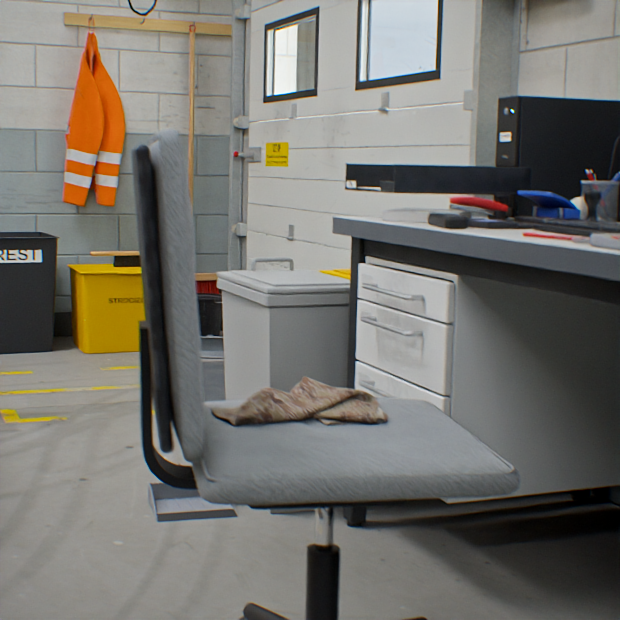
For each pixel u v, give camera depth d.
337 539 2.470
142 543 2.413
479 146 3.165
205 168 5.424
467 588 2.196
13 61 5.017
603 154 2.564
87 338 4.777
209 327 5.154
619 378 2.255
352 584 2.204
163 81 5.292
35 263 4.725
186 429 1.369
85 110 5.057
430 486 1.413
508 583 2.227
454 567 2.311
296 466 1.414
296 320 2.581
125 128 5.250
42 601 2.079
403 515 2.653
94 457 3.109
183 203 1.336
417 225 2.182
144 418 1.540
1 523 2.522
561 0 2.941
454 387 2.107
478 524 2.598
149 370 1.532
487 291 2.108
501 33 3.146
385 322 2.334
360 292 2.451
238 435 1.531
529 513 2.690
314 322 2.599
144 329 1.524
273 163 4.922
